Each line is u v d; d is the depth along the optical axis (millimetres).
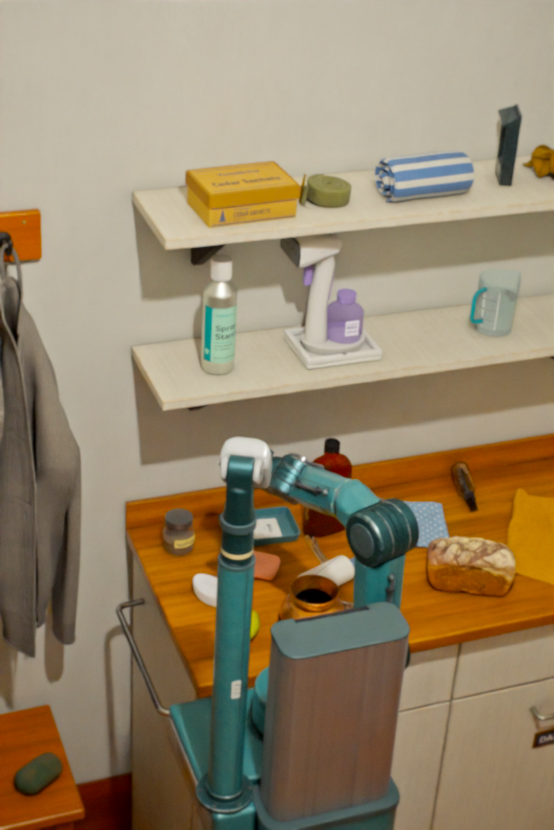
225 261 2513
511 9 2610
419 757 2860
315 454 2976
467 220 2811
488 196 2596
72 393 2698
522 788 3028
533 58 2678
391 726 2167
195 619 2659
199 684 2511
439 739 2853
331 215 2485
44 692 3048
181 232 2391
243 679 2087
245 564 1979
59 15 2329
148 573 2768
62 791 2825
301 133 2589
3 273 2434
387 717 2153
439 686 2774
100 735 3167
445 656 2736
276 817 2194
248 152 2571
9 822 2751
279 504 2988
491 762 2947
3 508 2618
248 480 1904
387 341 2758
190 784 2303
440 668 2748
